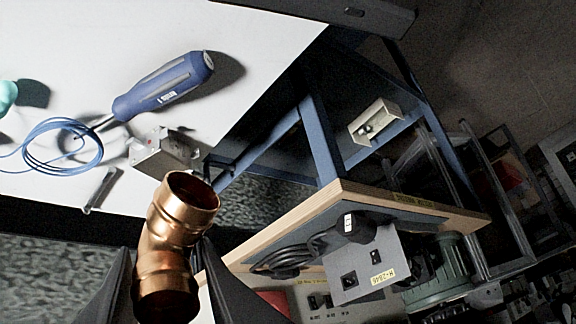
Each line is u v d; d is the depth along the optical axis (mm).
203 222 128
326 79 741
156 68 286
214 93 327
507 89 1729
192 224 125
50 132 315
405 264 455
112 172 381
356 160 1020
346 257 537
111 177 388
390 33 192
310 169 1048
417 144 1737
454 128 1957
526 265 1393
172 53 278
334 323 626
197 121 355
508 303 1911
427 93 1622
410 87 823
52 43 237
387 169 1984
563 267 1621
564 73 1708
